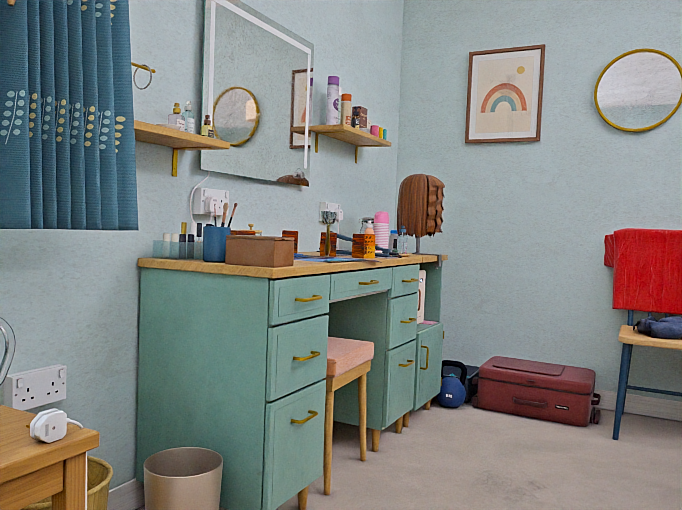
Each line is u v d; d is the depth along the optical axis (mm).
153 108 1750
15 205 1180
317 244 2687
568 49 3038
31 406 1412
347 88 2864
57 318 1501
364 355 2108
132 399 1743
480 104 3237
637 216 2914
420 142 3416
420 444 2400
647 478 2147
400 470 2132
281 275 1528
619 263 2863
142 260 1698
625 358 2534
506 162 3196
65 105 1250
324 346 1769
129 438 1741
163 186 1805
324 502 1861
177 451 1583
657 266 2799
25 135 1174
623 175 2937
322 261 1873
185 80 1864
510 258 3200
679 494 2022
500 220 3219
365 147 3086
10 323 1389
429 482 2040
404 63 3448
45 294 1466
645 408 2912
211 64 1916
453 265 3346
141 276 1718
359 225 3075
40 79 1234
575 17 3019
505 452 2348
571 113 3040
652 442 2531
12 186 1180
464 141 3299
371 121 3134
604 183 2978
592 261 3013
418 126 3419
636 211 2915
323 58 2638
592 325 3021
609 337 2986
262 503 1548
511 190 3188
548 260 3111
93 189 1320
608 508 1896
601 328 3002
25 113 1173
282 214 2411
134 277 1722
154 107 1754
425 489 1983
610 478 2134
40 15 1230
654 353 2895
